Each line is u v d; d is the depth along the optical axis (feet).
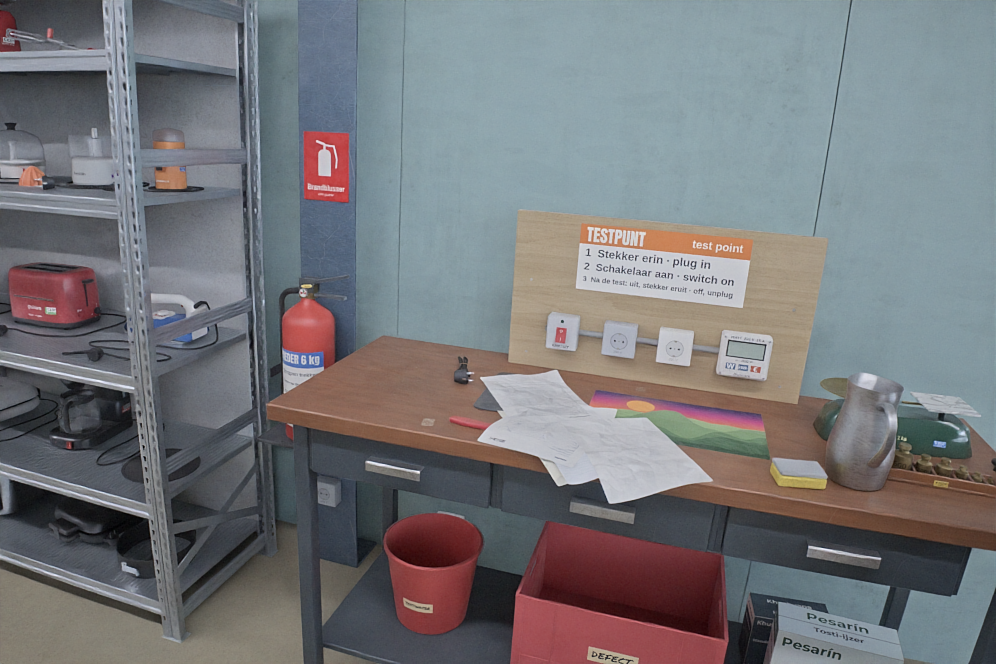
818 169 5.702
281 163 7.170
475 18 6.209
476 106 6.418
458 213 6.742
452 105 6.481
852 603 6.579
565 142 6.265
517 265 5.814
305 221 6.671
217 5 5.775
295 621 6.699
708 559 5.930
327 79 6.227
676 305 5.509
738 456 4.430
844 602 6.601
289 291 6.464
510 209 6.579
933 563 3.852
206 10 5.665
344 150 6.350
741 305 5.358
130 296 5.373
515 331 5.973
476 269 6.838
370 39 6.546
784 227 5.901
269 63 6.918
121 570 6.645
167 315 6.616
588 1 5.891
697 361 5.575
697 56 5.752
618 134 6.110
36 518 7.417
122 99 4.923
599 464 4.210
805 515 3.914
